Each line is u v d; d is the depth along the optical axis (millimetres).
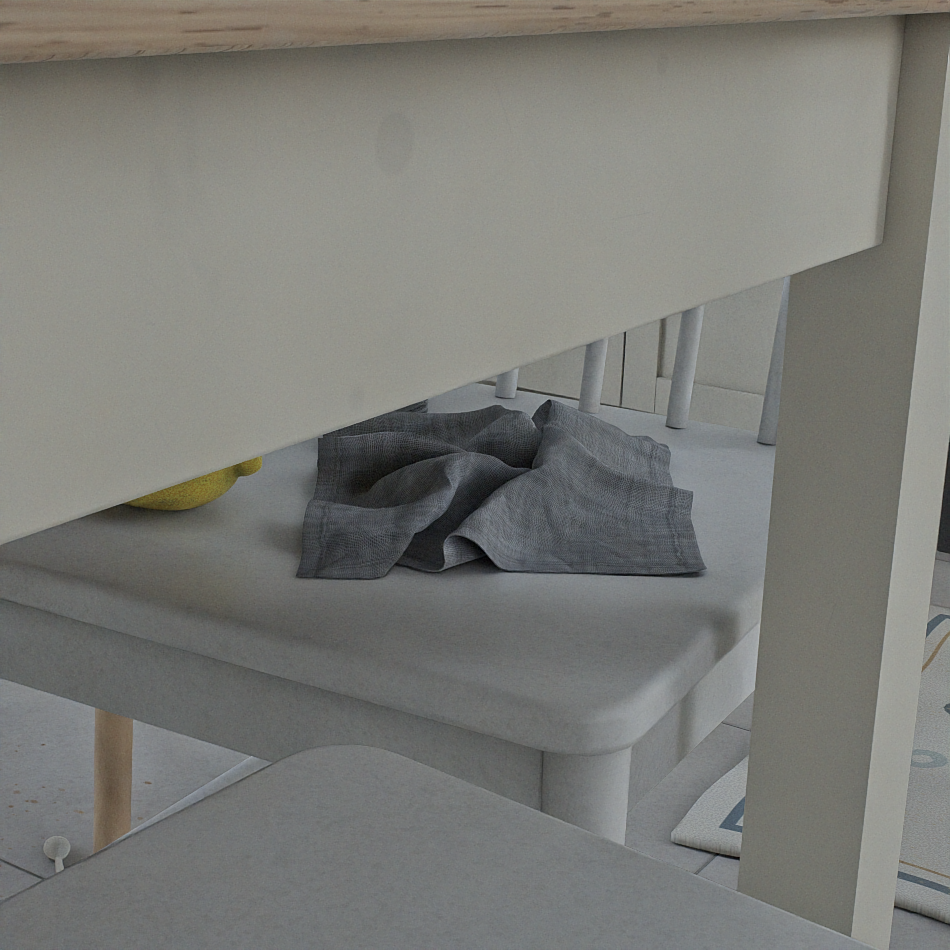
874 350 677
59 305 315
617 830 704
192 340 347
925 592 739
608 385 2592
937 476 721
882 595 699
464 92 410
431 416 998
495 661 715
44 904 528
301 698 765
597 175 470
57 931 514
